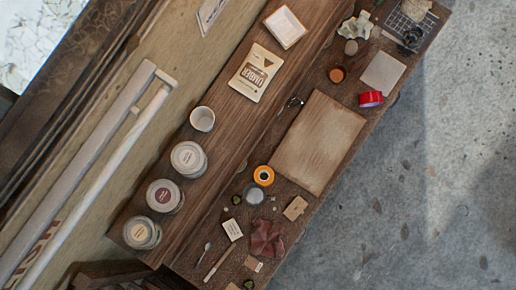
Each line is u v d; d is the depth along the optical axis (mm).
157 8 1497
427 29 3196
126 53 1489
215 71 2306
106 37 1451
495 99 3987
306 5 2368
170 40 1679
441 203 3943
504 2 4029
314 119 3150
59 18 1363
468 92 3990
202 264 3118
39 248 1765
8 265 1549
